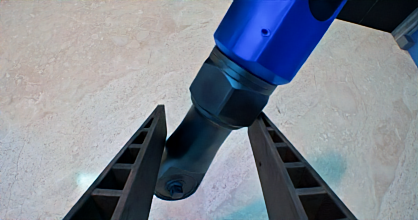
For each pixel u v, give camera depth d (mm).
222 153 315
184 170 127
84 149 295
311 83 391
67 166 282
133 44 389
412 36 476
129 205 67
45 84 335
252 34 84
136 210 73
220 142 119
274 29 80
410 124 378
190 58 386
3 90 321
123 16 420
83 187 272
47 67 350
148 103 338
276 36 80
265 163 96
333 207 61
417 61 463
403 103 401
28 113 308
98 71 356
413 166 335
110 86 345
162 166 125
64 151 290
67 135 301
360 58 444
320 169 317
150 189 94
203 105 104
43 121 306
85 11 420
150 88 350
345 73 415
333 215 61
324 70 410
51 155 285
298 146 331
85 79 346
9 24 389
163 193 138
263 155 99
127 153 91
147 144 93
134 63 370
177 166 121
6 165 269
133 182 72
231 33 89
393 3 698
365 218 286
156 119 114
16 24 391
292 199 63
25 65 347
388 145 349
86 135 305
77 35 388
